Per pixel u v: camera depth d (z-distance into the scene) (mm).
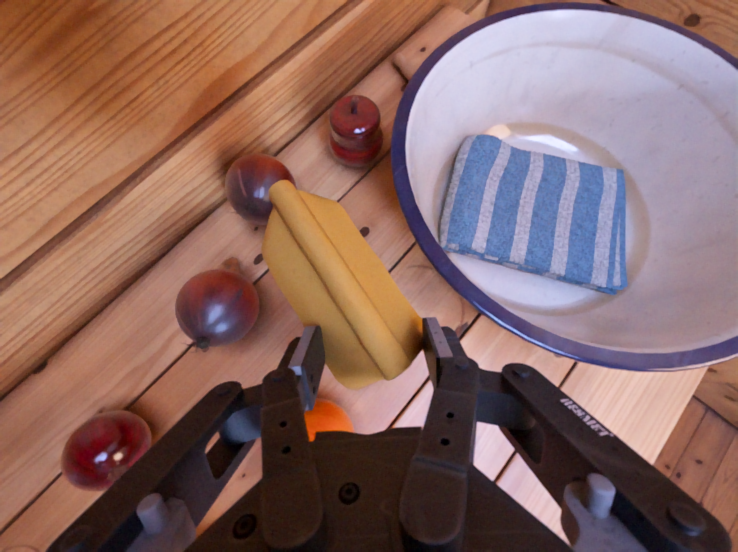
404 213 226
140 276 334
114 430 244
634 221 332
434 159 333
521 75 323
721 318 220
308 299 159
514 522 62
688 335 216
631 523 63
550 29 290
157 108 237
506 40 290
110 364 305
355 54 365
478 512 64
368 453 80
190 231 347
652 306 274
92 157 224
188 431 92
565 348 197
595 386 294
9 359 279
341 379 157
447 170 352
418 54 411
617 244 311
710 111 278
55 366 305
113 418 252
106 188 246
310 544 55
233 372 302
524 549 57
